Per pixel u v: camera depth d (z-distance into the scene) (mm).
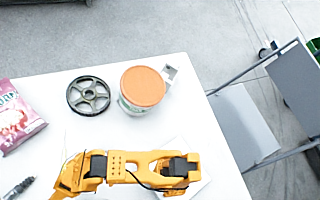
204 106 789
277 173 1657
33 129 569
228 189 704
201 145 732
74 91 676
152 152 408
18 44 1448
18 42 1453
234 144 1117
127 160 393
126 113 698
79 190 378
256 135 1174
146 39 1753
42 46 1490
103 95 677
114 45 1651
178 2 2000
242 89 1260
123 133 673
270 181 1616
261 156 1137
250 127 1182
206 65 1832
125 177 381
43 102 639
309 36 2375
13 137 547
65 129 630
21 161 572
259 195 1552
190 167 417
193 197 664
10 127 549
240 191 713
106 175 369
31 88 643
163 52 1755
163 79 661
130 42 1701
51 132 617
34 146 592
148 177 390
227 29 2055
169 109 746
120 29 1717
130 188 623
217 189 694
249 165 1098
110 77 726
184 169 412
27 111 585
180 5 1993
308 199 1653
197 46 1878
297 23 2397
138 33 1752
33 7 1574
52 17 1588
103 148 641
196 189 658
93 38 1622
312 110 1027
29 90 640
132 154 398
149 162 401
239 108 1206
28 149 586
